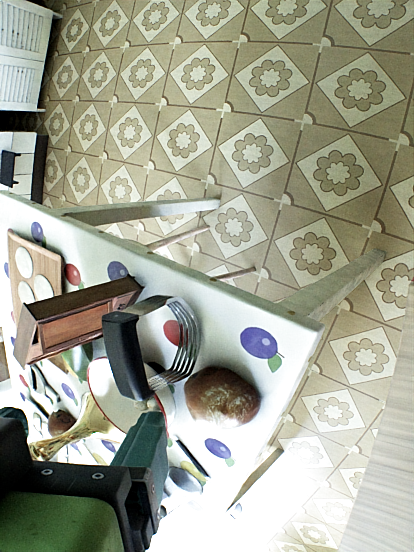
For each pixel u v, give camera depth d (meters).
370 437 1.189
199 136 1.301
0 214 0.760
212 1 1.099
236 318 0.445
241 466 0.511
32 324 0.392
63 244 0.624
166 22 1.236
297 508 1.487
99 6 1.415
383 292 1.063
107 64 1.475
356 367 1.170
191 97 1.274
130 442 0.148
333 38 0.921
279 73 1.059
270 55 1.054
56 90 1.733
